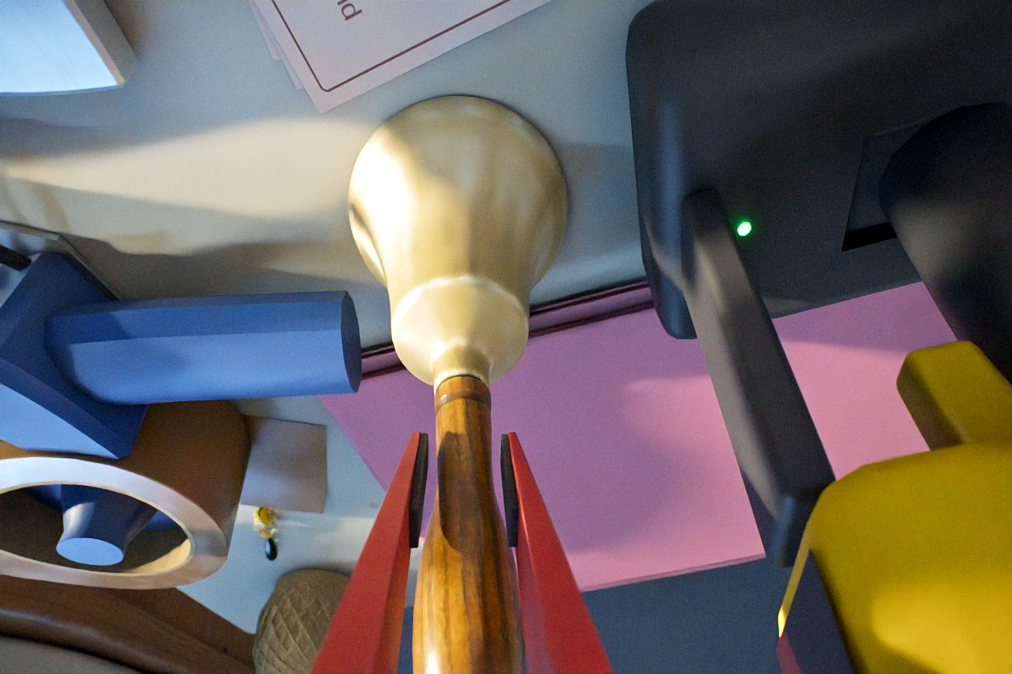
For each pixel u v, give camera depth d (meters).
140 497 0.229
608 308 0.238
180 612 0.533
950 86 0.139
